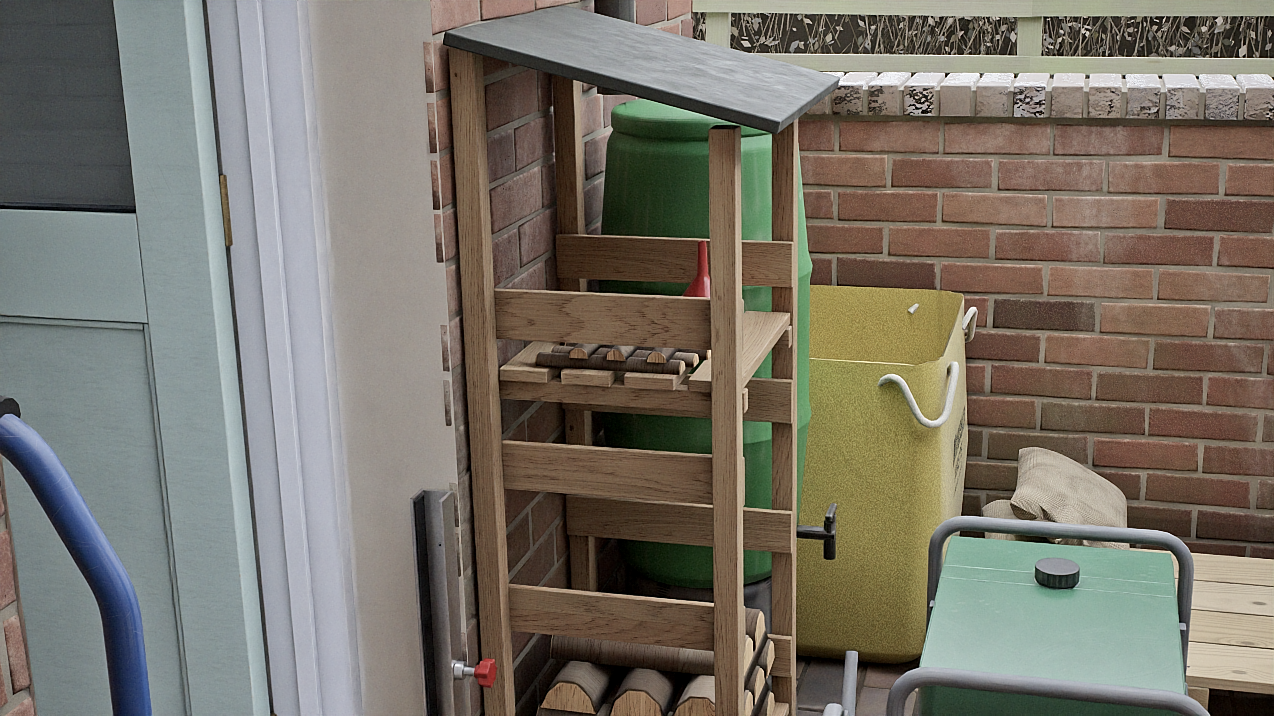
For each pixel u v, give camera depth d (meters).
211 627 2.307
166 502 2.274
